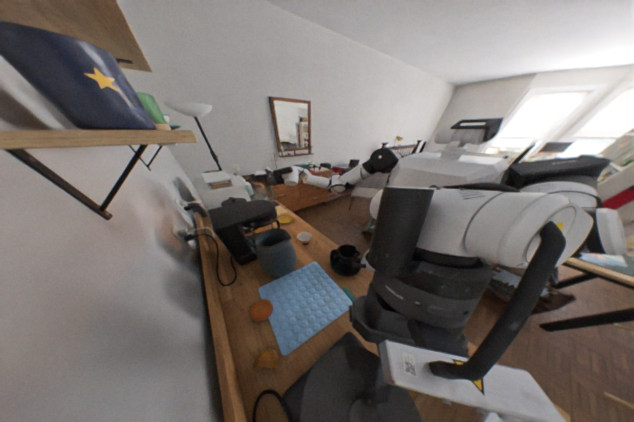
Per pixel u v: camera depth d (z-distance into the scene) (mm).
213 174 1029
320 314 431
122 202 337
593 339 949
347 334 271
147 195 473
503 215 83
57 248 176
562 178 295
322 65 1730
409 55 2117
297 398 205
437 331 125
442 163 433
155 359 216
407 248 112
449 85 3401
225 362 311
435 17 1411
